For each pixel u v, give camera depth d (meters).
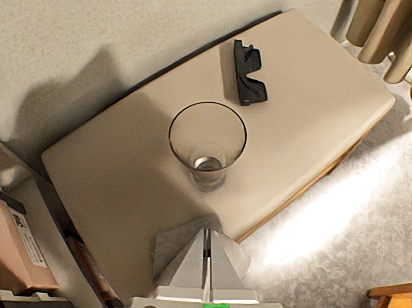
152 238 0.483
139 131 0.555
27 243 0.461
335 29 1.021
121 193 0.511
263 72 0.602
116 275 0.460
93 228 0.489
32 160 0.593
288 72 0.603
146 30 0.529
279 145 0.541
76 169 0.529
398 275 0.855
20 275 0.386
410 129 1.062
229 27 0.668
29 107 0.485
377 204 0.952
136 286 0.454
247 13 0.663
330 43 0.637
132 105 0.576
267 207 0.502
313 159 0.530
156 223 0.492
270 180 0.517
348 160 1.015
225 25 0.654
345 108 0.570
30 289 0.387
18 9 0.333
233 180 0.518
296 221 0.940
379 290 0.770
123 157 0.536
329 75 0.601
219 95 0.582
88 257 0.772
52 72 0.464
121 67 0.566
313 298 0.847
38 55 0.418
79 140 0.550
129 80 0.610
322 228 0.929
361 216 0.939
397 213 0.937
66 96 0.529
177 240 0.476
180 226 0.483
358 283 0.856
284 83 0.592
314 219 0.941
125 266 0.465
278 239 0.920
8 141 0.506
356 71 0.607
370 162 1.011
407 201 0.952
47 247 0.504
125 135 0.552
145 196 0.509
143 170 0.527
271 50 0.625
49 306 0.380
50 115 0.536
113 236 0.484
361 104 0.574
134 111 0.571
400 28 0.812
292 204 0.961
